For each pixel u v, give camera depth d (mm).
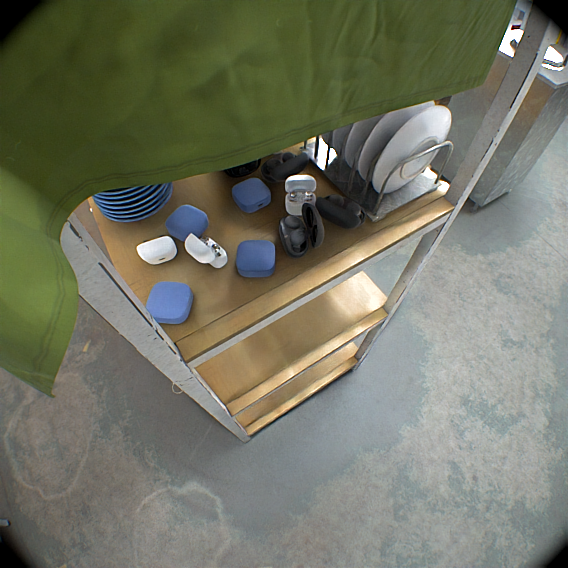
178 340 443
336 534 1141
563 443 1276
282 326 931
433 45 222
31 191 159
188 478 1234
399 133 437
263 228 541
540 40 321
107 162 179
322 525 1157
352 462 1269
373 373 1449
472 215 1928
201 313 463
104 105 148
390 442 1305
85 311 1594
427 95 264
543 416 1340
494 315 1593
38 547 1068
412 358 1484
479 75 283
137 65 139
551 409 1354
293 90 193
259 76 173
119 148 173
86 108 146
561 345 1508
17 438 1280
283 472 1251
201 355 444
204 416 1355
